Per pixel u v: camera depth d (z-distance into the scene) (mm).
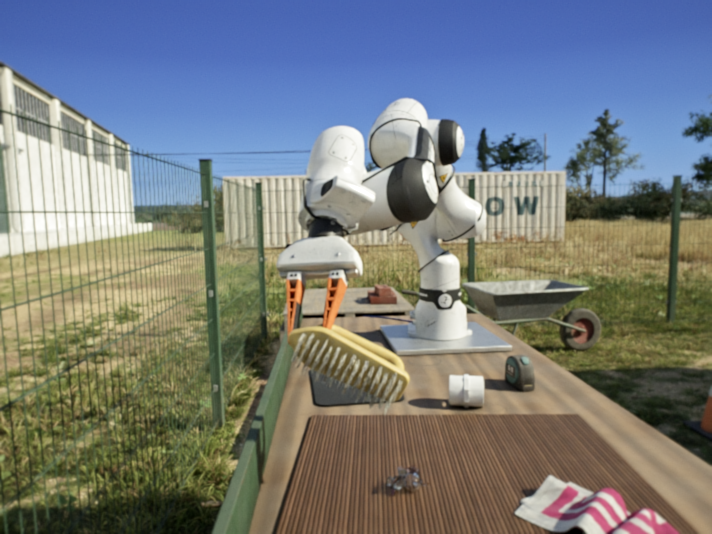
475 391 970
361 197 713
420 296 1495
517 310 4223
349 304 4195
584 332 4527
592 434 854
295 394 1085
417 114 1050
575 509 622
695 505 654
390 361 694
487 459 776
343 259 704
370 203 721
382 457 789
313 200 737
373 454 799
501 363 1275
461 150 1166
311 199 742
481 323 1729
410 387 1114
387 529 610
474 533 599
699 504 656
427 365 1269
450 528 609
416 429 888
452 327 1460
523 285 4736
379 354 696
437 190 853
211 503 2248
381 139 995
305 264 718
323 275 724
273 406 893
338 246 717
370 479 725
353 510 650
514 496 674
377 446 826
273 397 897
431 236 1456
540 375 1177
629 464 752
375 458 786
